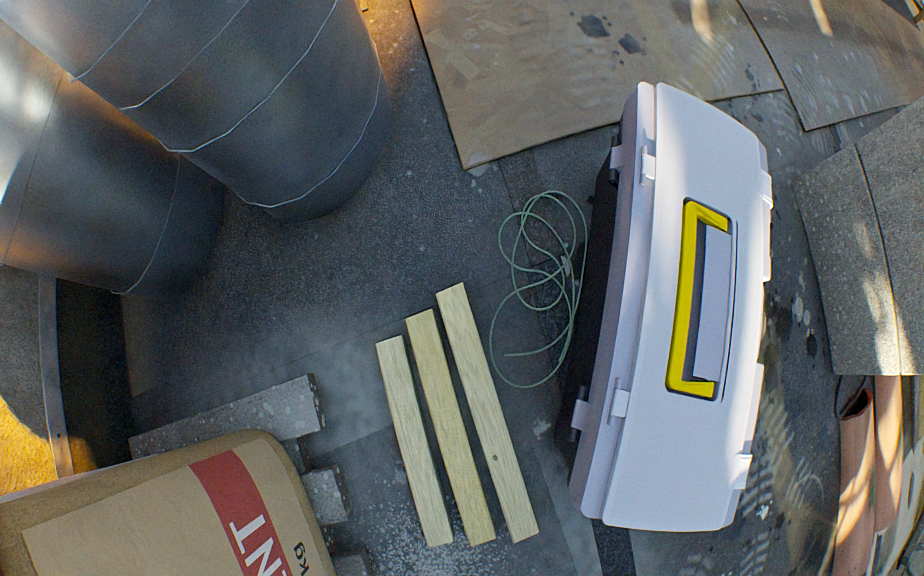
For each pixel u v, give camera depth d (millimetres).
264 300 492
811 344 448
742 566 407
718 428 263
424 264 489
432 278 487
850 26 547
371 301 486
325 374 476
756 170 293
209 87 208
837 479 407
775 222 480
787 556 398
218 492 246
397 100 523
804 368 445
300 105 304
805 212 461
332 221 502
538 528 441
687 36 519
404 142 513
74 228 222
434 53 521
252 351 483
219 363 482
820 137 499
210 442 304
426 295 484
